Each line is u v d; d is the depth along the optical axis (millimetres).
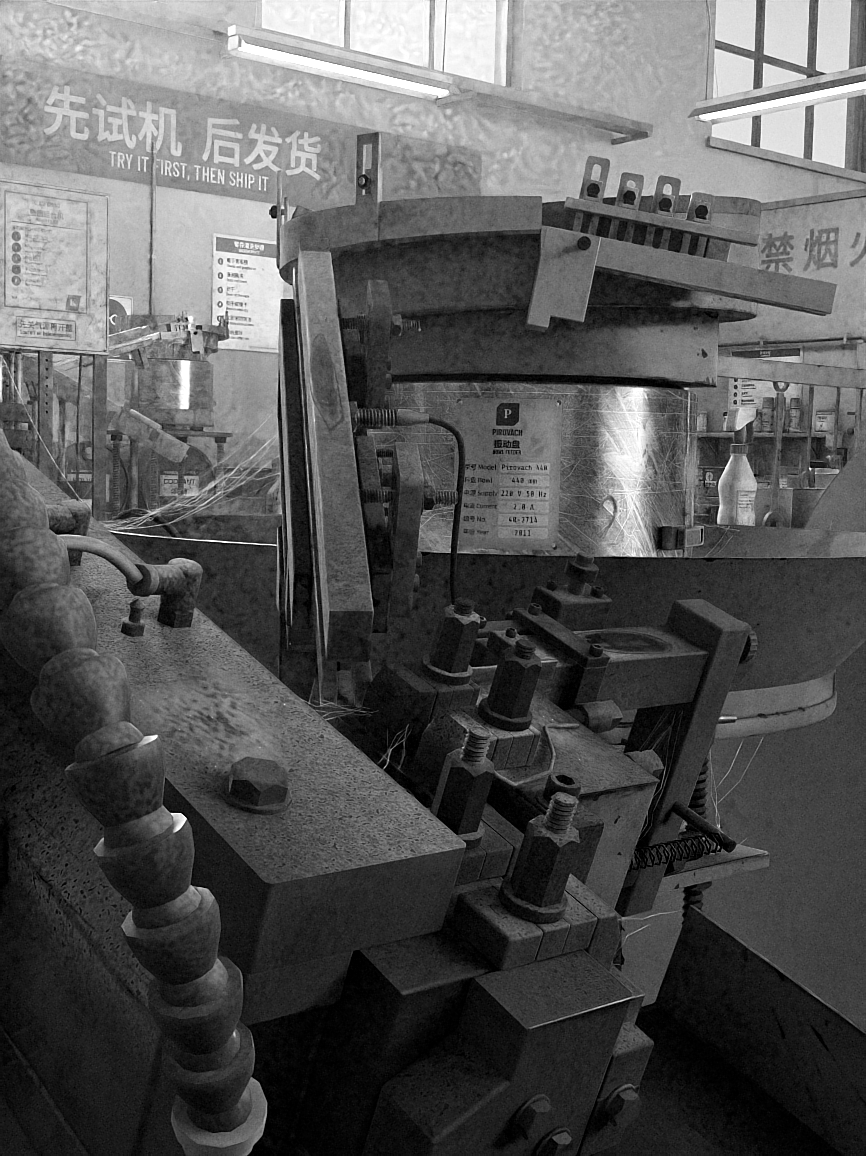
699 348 1277
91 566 676
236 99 7653
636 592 1033
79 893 540
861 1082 628
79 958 531
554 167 9090
